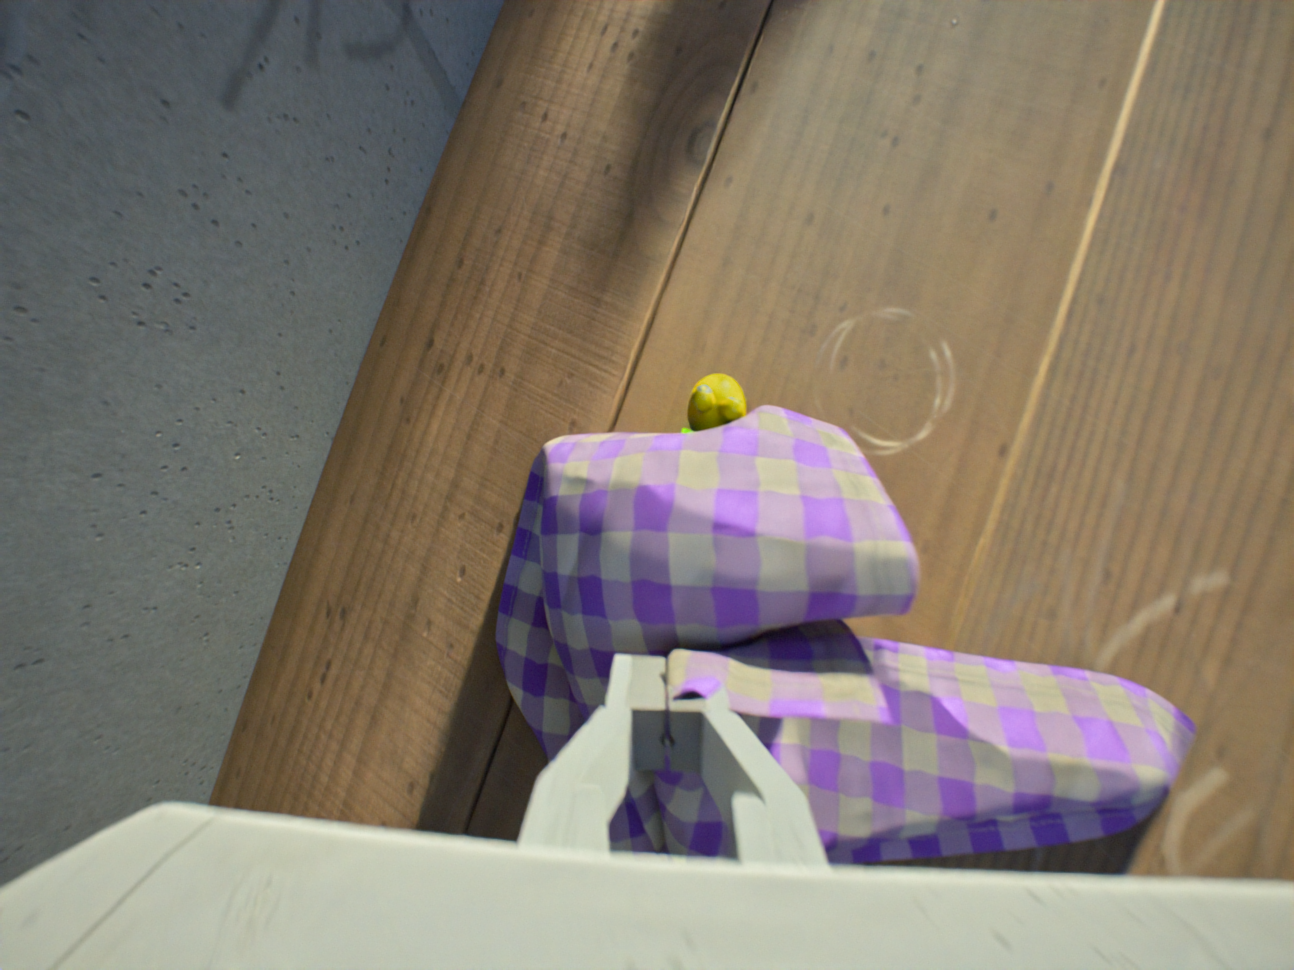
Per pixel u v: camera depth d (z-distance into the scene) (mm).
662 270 174
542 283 184
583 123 186
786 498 96
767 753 68
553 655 162
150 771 171
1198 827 125
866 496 96
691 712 78
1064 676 130
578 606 119
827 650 94
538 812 59
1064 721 122
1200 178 139
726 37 177
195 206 126
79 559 127
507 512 178
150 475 138
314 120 149
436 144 202
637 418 170
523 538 174
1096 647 134
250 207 140
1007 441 144
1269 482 128
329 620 191
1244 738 125
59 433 114
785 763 136
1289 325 130
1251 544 128
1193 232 138
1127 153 144
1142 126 143
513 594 171
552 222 185
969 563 144
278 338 164
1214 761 126
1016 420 144
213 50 117
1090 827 129
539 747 167
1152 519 134
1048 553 139
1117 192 143
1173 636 130
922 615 145
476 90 199
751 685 86
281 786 190
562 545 122
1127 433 137
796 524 91
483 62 200
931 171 156
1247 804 123
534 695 157
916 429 150
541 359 181
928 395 150
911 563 82
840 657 91
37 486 113
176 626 163
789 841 54
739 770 67
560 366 179
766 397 161
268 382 166
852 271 159
